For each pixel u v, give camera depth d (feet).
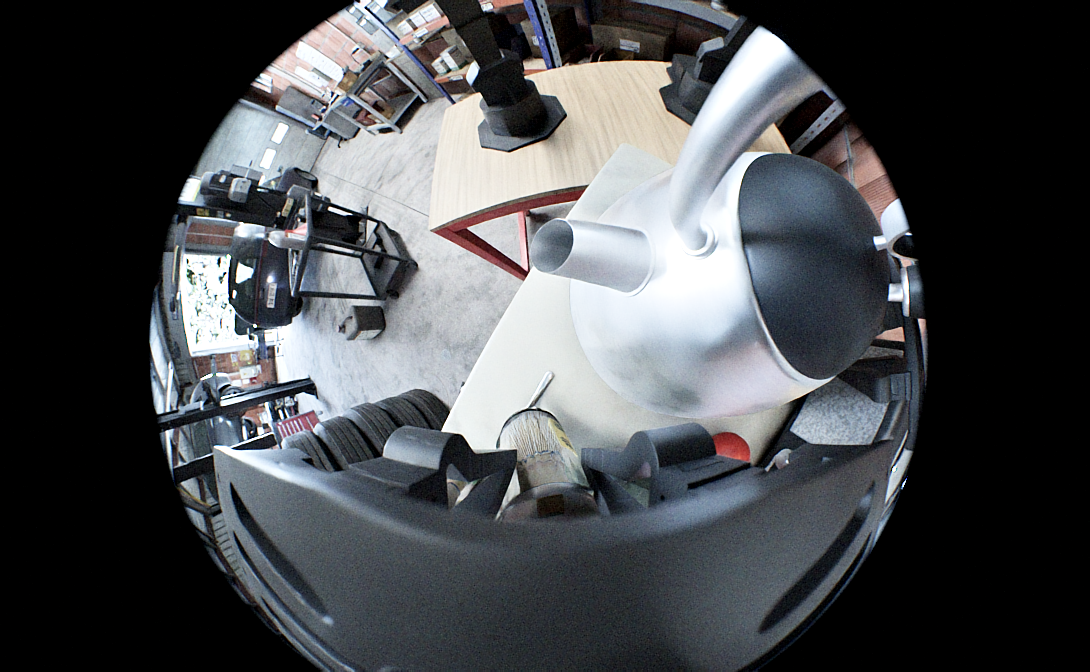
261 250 3.083
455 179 1.156
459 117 1.087
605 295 0.368
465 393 0.887
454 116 1.098
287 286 4.984
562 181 0.976
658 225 0.222
